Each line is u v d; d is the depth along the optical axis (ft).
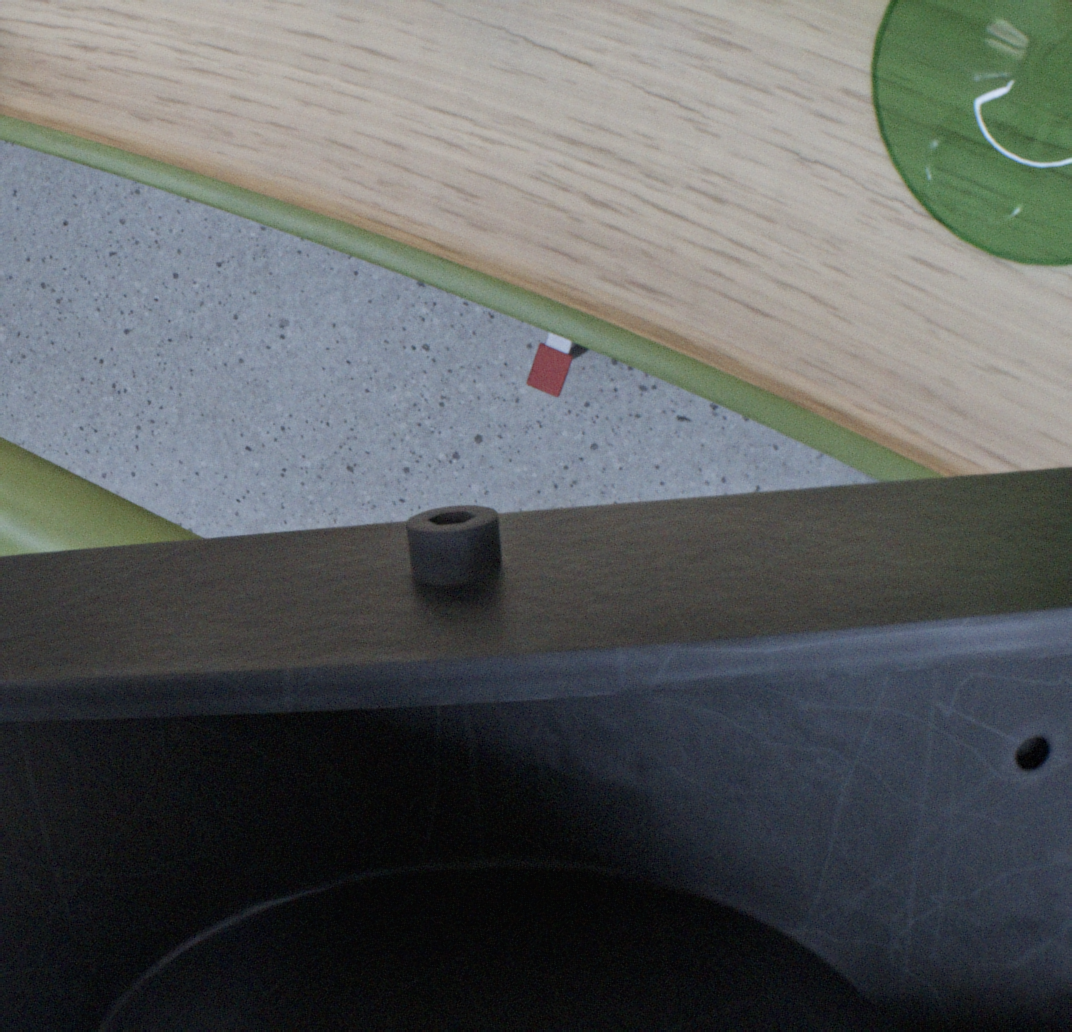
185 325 4.150
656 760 0.176
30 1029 0.236
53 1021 0.233
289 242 3.903
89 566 0.224
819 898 0.174
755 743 0.170
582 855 0.185
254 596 0.189
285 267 3.923
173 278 4.149
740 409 0.636
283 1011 0.171
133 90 0.906
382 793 0.193
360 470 3.886
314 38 0.822
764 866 0.176
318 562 0.201
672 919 0.173
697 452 3.305
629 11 0.701
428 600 0.173
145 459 4.309
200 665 0.165
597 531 0.189
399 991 0.164
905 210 0.628
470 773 0.187
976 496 0.167
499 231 0.775
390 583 0.183
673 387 3.317
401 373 3.766
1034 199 0.582
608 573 0.169
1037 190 0.580
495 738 0.183
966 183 0.603
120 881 0.215
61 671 0.172
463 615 0.164
